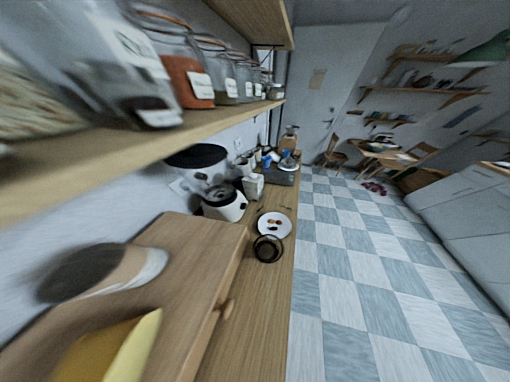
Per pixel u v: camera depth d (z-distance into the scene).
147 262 0.194
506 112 1.389
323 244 1.191
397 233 1.330
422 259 1.126
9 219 0.056
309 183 1.984
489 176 1.048
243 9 0.321
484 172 1.080
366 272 1.020
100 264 0.154
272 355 0.245
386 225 1.406
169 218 0.312
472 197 1.113
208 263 0.237
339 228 1.343
